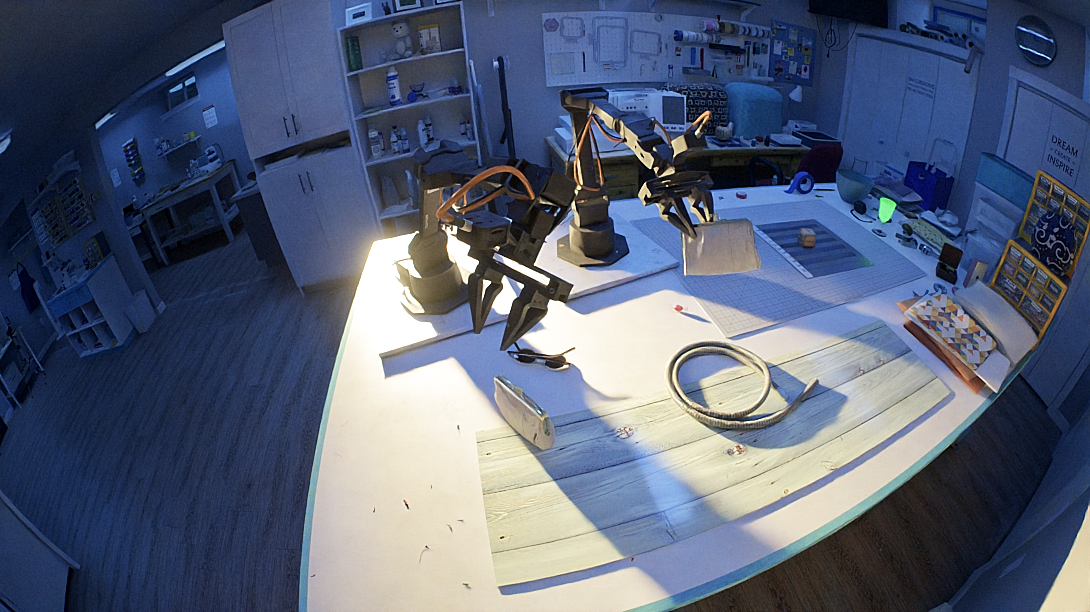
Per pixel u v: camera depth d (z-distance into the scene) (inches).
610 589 18.24
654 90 98.83
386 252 49.63
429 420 28.23
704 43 104.61
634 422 27.43
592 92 35.15
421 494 23.24
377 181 103.79
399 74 91.49
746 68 111.75
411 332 35.35
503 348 19.93
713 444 25.37
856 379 28.32
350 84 81.33
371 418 28.26
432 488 23.65
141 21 36.34
